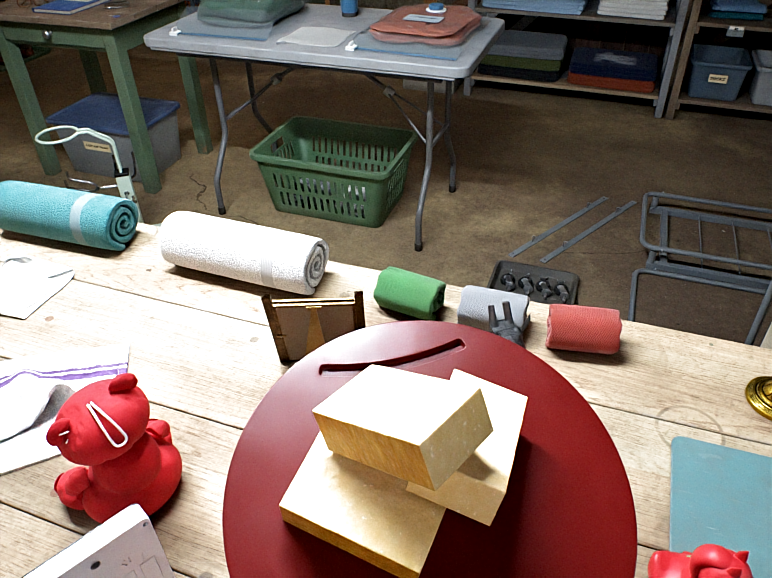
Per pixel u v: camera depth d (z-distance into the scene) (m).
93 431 0.541
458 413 0.314
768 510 0.619
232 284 0.936
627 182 2.876
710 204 2.558
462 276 2.317
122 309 0.892
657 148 3.157
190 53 2.306
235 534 0.364
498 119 3.469
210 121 3.505
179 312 0.885
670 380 0.768
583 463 0.402
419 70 1.982
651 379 0.770
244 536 0.363
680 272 2.307
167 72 4.182
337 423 0.342
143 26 2.578
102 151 2.890
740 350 0.808
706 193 2.787
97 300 0.909
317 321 0.706
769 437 0.696
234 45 2.159
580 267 2.352
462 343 0.453
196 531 0.615
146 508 0.605
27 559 0.592
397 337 0.450
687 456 0.673
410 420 0.316
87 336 0.847
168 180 2.951
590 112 3.535
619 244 2.472
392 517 0.347
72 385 0.716
